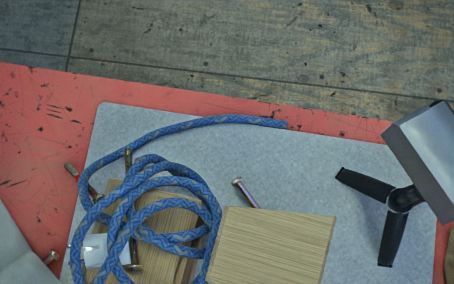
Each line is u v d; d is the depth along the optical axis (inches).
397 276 29.03
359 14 59.62
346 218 29.74
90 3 59.99
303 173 30.32
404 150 21.40
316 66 58.24
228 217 23.63
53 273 29.23
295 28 59.26
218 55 58.55
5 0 60.09
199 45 58.82
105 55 58.57
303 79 57.90
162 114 31.13
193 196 30.04
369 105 57.22
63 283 28.98
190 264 26.88
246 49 58.70
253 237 23.42
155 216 26.09
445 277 28.92
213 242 24.97
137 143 30.22
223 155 30.57
